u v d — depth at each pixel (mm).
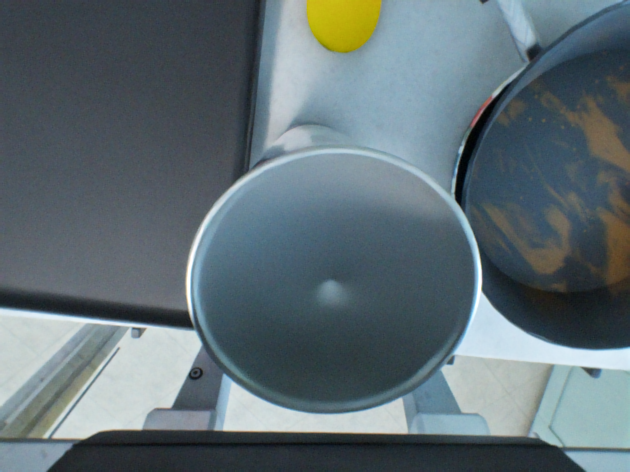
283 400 81
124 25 235
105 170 261
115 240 276
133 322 284
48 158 257
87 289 287
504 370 1427
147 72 243
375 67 262
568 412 1233
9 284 284
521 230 283
